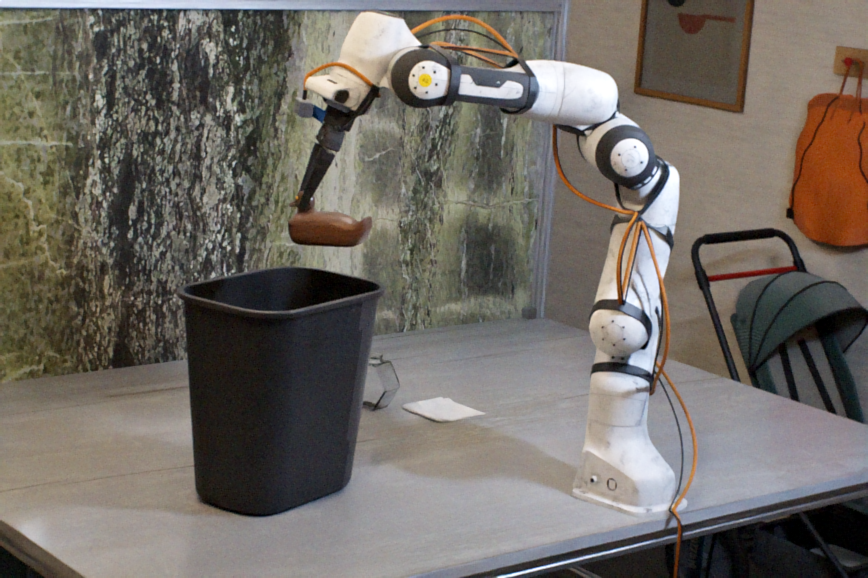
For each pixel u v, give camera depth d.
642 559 5.480
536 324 4.739
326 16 4.225
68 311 3.977
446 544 3.140
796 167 5.378
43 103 3.835
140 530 3.112
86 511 3.186
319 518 3.225
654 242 3.318
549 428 3.844
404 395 4.018
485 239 4.672
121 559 2.979
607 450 3.400
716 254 5.766
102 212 3.976
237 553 3.037
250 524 3.174
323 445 3.273
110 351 4.064
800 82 5.440
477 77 3.132
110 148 3.955
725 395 4.185
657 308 3.398
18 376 3.937
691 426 3.515
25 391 3.865
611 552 3.289
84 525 3.119
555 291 6.375
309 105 3.154
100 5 3.834
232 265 4.214
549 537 3.205
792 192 5.382
